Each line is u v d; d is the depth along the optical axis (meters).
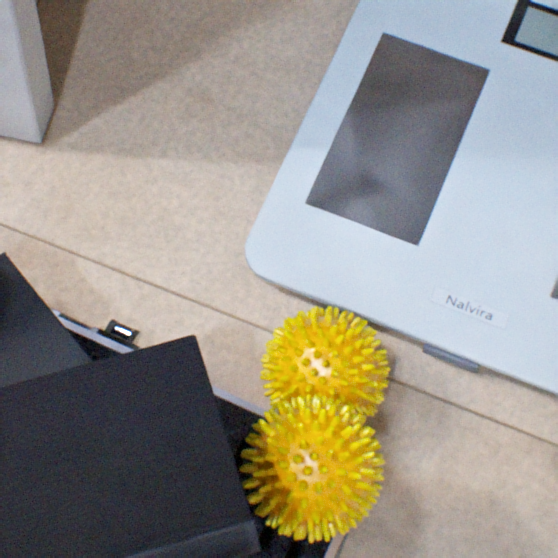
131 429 0.700
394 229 0.944
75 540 0.646
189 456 0.677
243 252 0.963
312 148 0.972
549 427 0.908
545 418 0.911
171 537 0.638
